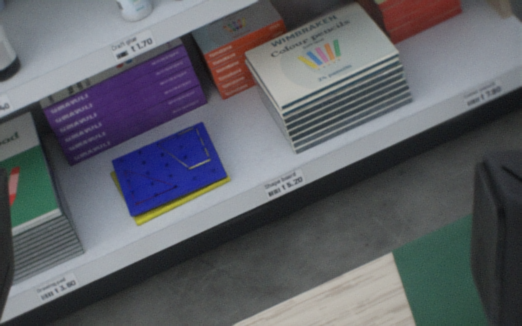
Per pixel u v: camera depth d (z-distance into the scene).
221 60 2.519
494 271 0.187
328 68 2.351
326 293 0.830
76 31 2.314
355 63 2.337
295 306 0.831
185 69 2.522
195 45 2.596
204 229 2.365
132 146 2.544
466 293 0.793
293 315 0.826
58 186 2.450
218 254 2.448
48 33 2.338
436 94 2.376
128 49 2.263
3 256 0.198
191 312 2.361
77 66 2.256
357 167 2.448
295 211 2.467
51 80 2.256
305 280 2.331
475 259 0.202
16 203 2.348
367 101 2.358
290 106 2.326
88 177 2.517
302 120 2.343
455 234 0.828
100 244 2.365
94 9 2.348
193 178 2.368
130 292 2.448
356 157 2.369
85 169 2.538
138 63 2.502
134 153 2.480
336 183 2.454
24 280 2.357
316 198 2.459
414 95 2.393
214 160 2.392
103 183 2.489
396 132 2.365
